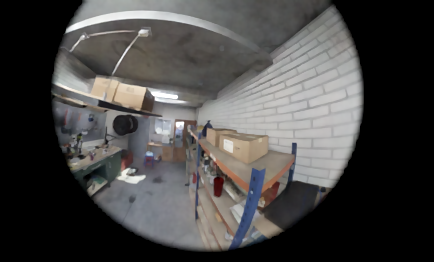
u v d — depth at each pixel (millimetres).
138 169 1464
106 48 451
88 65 554
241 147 410
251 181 174
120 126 1599
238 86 1071
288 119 407
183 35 417
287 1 168
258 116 684
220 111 1474
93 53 417
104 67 736
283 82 482
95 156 474
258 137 447
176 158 2569
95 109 884
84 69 517
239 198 287
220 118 1427
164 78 1213
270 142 494
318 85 232
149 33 363
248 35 487
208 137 885
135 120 2063
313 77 262
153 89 1364
